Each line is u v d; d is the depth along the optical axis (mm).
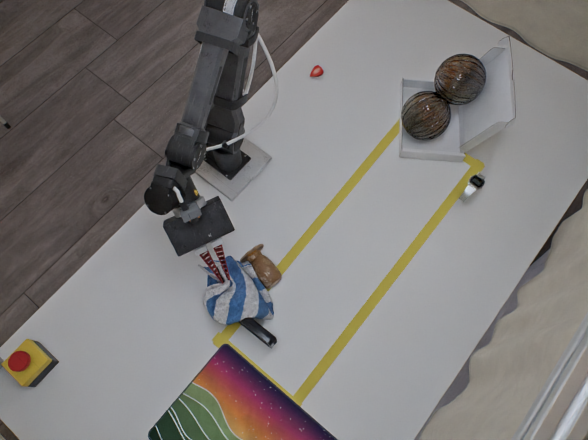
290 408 1002
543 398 495
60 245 1901
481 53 1326
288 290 1092
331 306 1079
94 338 1056
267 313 1024
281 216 1156
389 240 1134
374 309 1076
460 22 1364
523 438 482
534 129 1239
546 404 478
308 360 1037
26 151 2052
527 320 912
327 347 1047
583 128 1240
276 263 1115
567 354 512
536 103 1267
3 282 1849
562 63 2203
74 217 1943
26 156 2043
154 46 2247
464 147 1154
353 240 1134
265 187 1184
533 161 1206
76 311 1077
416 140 1225
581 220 1019
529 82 1291
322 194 1176
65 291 1093
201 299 1085
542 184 1184
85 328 1064
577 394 482
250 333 1058
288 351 1044
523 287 1067
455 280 1099
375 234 1139
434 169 1199
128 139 2071
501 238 1134
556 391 478
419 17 1371
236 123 1032
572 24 1212
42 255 1887
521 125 1244
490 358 923
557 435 468
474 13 2309
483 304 1079
